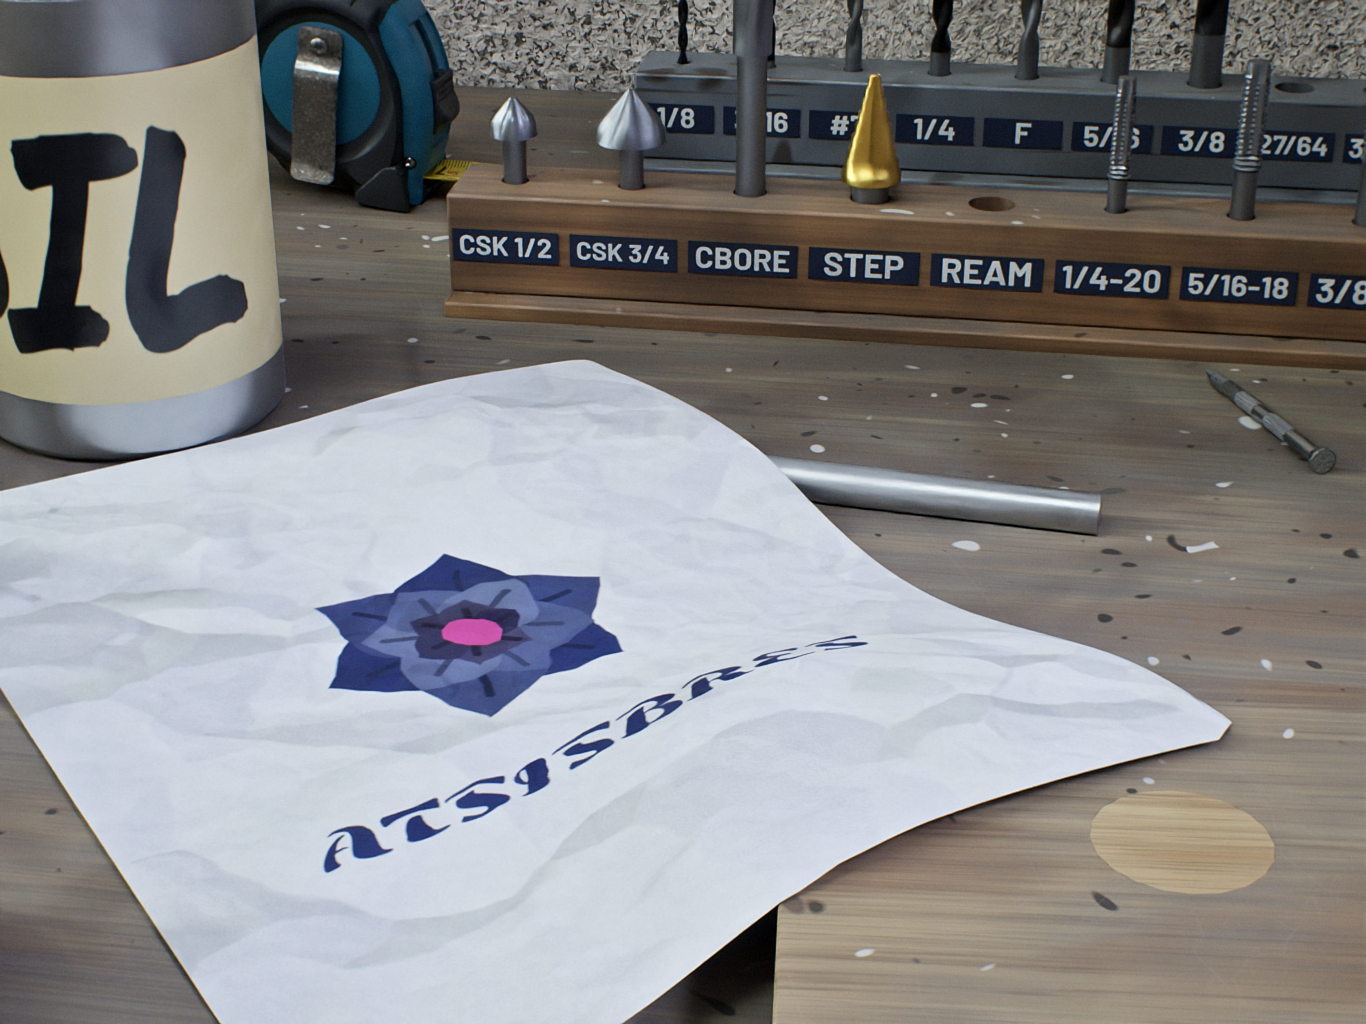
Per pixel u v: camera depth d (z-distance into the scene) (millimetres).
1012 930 342
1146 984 331
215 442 541
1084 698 397
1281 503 513
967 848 361
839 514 509
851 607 462
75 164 498
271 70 683
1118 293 590
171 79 498
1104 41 785
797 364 586
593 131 767
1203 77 696
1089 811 370
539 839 388
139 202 505
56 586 475
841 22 797
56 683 440
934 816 360
